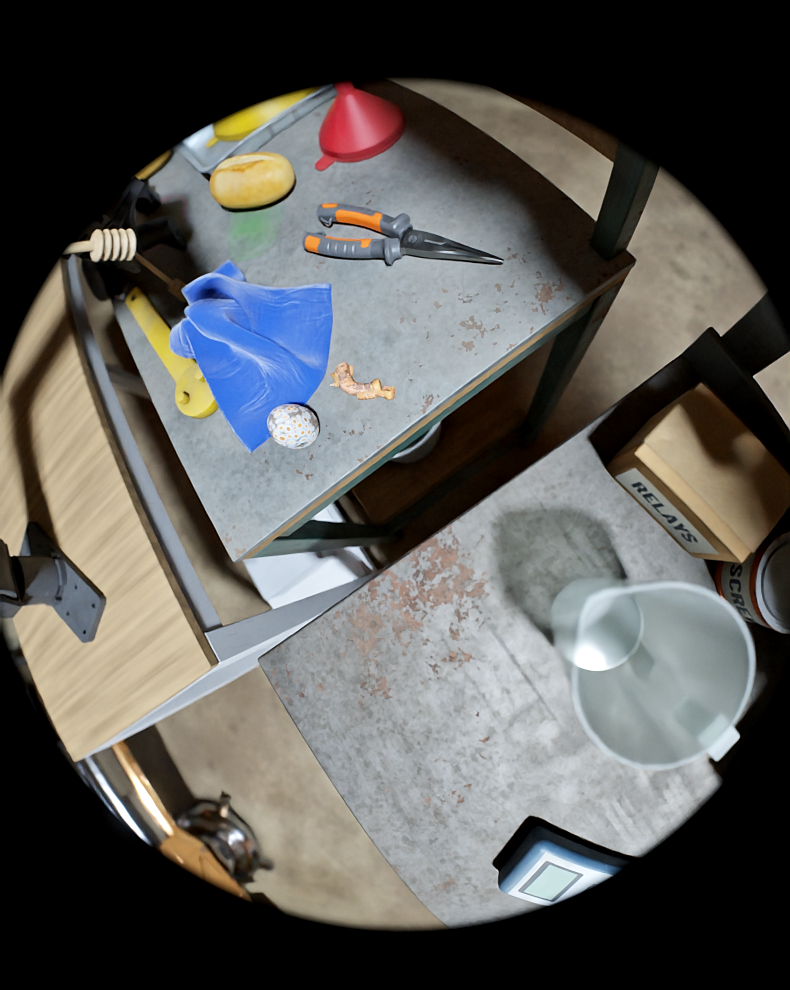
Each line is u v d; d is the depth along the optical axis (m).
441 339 0.380
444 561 0.302
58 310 0.480
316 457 0.399
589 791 0.263
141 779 1.050
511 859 0.259
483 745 0.284
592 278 0.352
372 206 0.411
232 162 0.395
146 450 1.439
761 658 0.243
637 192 0.256
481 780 0.281
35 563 0.379
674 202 1.073
